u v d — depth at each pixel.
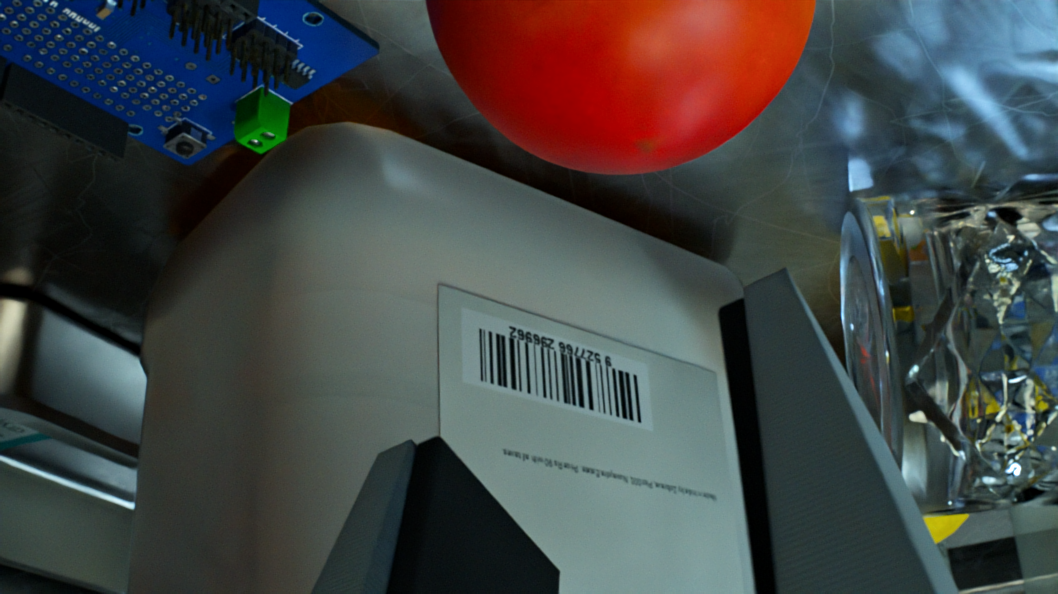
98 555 0.421
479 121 0.227
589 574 0.204
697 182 0.252
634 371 0.236
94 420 0.284
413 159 0.217
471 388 0.204
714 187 0.255
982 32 0.208
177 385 0.226
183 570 0.199
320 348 0.191
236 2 0.162
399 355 0.196
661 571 0.217
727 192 0.257
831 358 0.056
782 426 0.050
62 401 0.275
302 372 0.189
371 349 0.193
